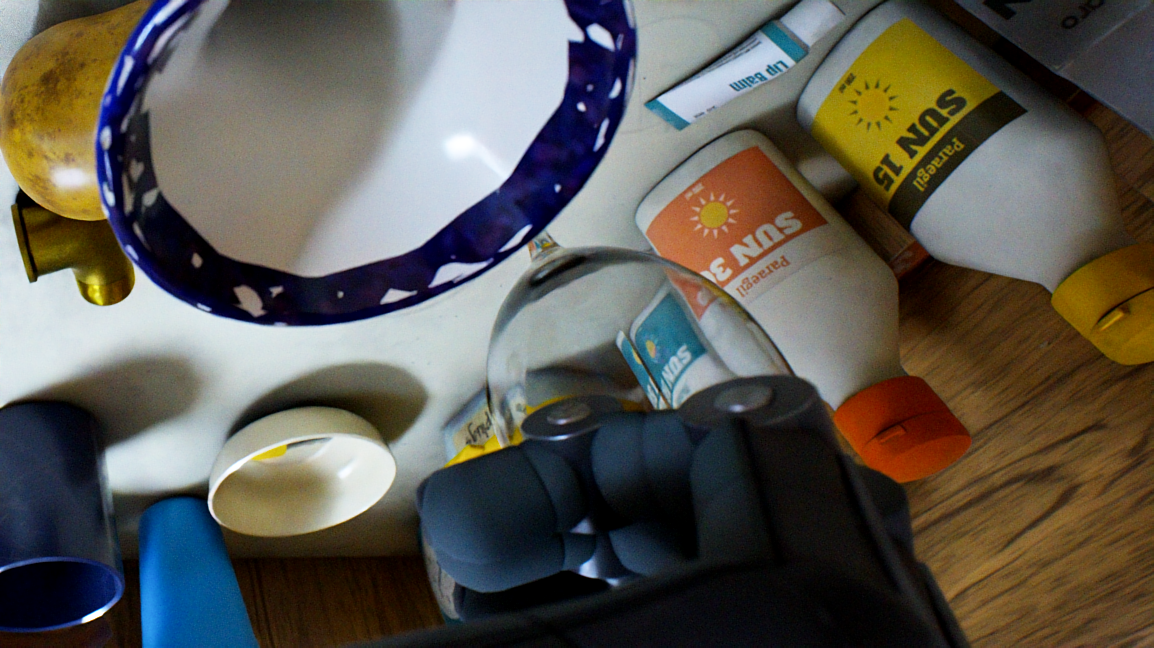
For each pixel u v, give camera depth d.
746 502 0.097
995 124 0.342
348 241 0.145
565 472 0.132
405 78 0.147
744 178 0.414
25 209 0.384
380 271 0.144
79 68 0.297
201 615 0.523
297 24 0.167
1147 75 0.287
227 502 0.554
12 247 0.414
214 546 0.560
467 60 0.137
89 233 0.380
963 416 0.430
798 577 0.084
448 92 0.141
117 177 0.118
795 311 0.378
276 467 0.568
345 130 0.150
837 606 0.079
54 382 0.487
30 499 0.450
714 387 0.128
